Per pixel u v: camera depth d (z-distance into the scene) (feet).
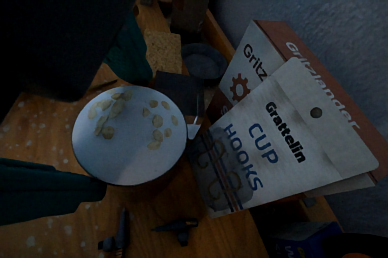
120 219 0.574
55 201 0.226
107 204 0.604
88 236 0.547
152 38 0.934
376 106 0.665
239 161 0.556
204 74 1.236
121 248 0.528
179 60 0.903
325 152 0.386
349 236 0.487
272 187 0.477
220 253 0.615
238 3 1.248
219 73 1.260
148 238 0.585
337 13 0.724
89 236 0.548
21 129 0.647
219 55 1.287
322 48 0.807
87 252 0.528
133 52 0.332
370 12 0.622
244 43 0.578
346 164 0.358
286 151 0.449
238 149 0.559
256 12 1.127
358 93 0.712
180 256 0.583
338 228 0.564
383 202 0.699
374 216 0.739
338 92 0.451
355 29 0.675
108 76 0.862
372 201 0.735
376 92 0.656
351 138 0.351
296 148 0.430
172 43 0.954
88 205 0.587
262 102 0.497
